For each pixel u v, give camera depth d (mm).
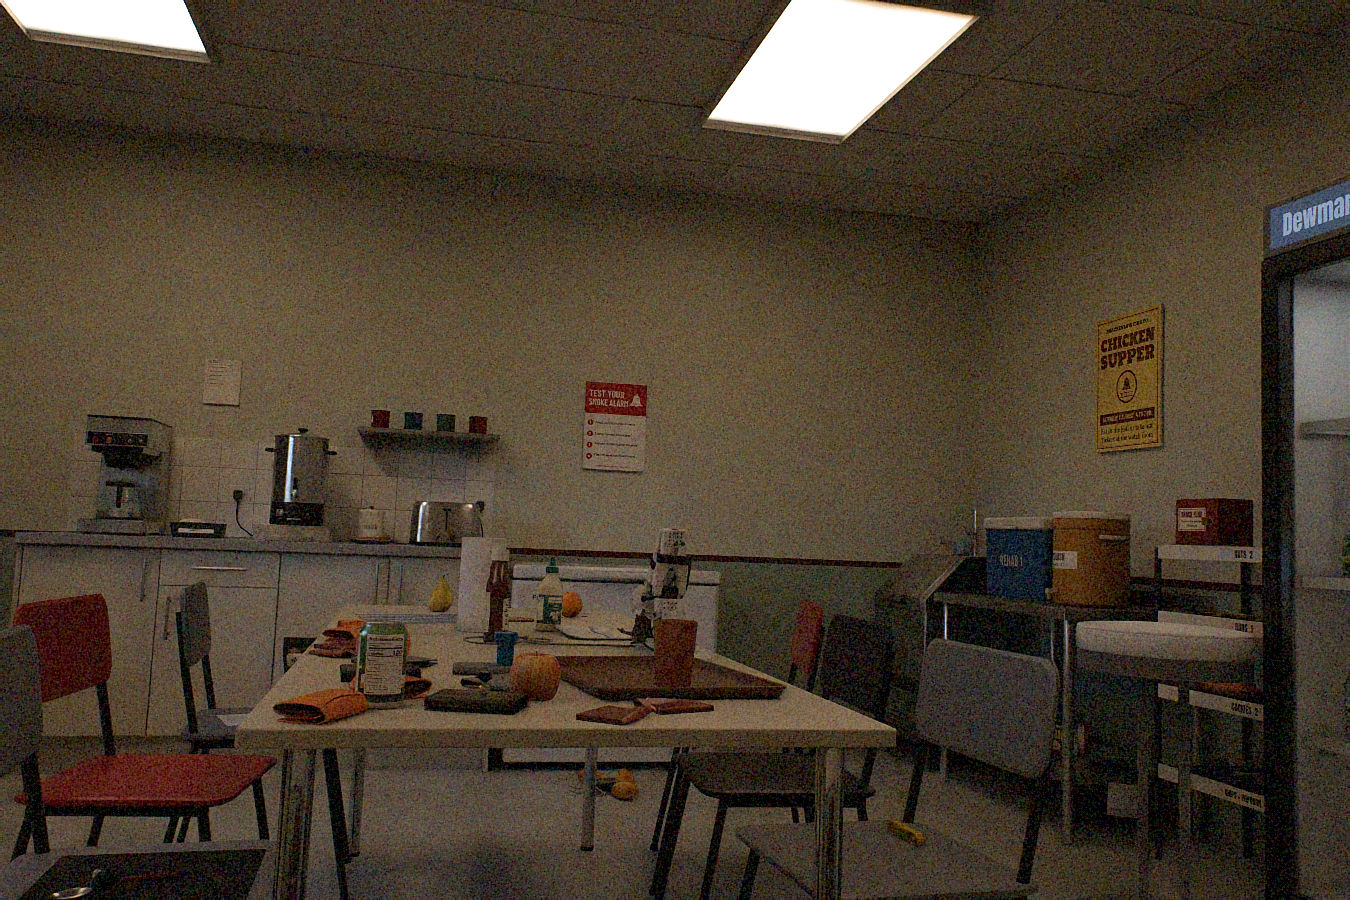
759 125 4583
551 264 5365
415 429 5013
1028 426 5286
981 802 4394
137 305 4934
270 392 5032
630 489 5371
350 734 1355
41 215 4874
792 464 5566
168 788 2228
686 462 5444
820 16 3621
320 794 4085
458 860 3337
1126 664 2926
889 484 5676
